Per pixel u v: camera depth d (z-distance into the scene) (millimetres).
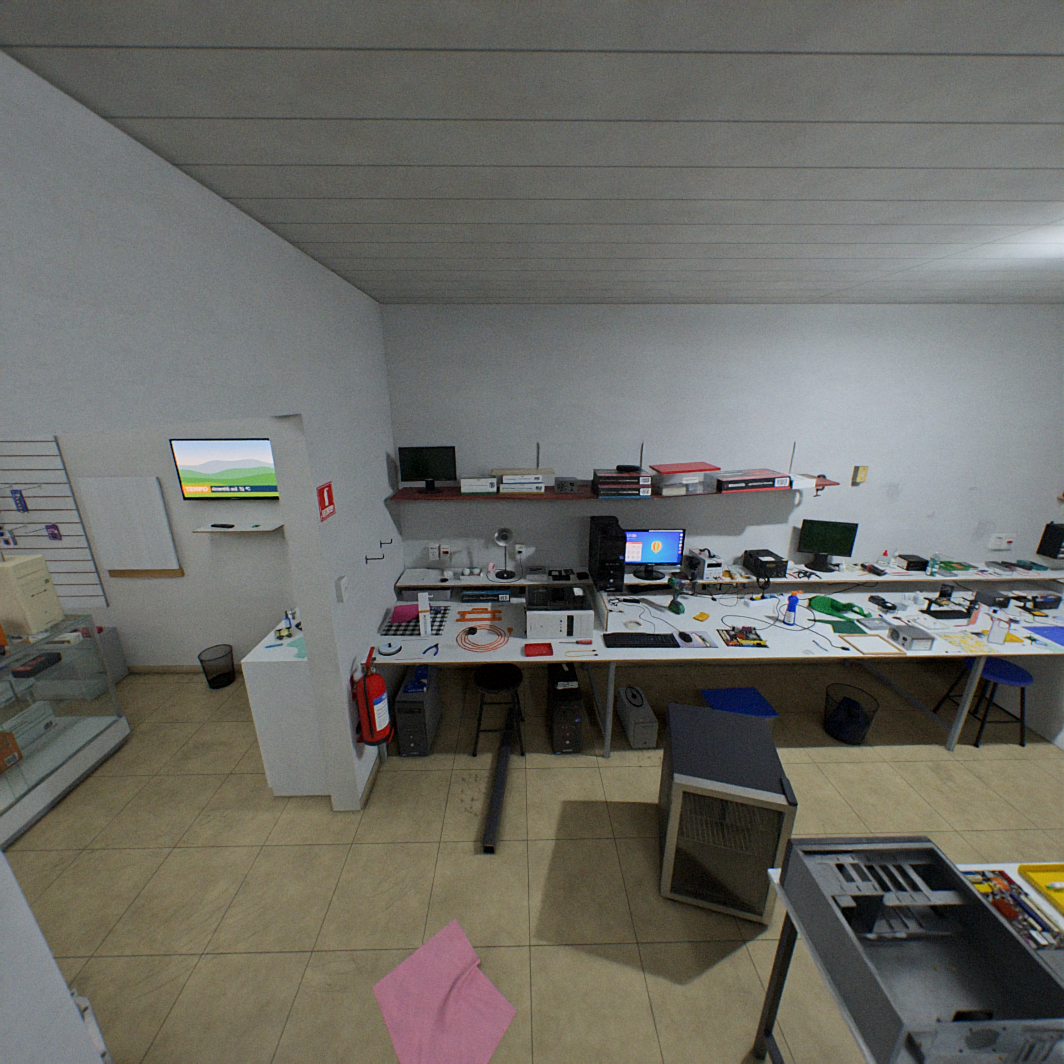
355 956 1783
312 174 1179
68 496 3174
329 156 1090
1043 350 3010
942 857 1205
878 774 2625
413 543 3334
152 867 2123
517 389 3020
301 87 846
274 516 3252
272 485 3097
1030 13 688
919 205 1389
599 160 1114
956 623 2817
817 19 697
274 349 1596
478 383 3004
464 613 2941
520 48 753
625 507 3282
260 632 3531
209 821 2351
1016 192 1301
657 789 2531
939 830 2287
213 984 1700
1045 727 2893
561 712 2680
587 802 2452
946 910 1202
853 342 2972
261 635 3539
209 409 1256
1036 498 3321
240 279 1403
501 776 2550
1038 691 2930
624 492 2807
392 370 2969
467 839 2251
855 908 1108
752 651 2520
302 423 1804
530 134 1002
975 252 1855
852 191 1291
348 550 2273
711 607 3042
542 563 3401
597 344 2945
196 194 1212
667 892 1961
